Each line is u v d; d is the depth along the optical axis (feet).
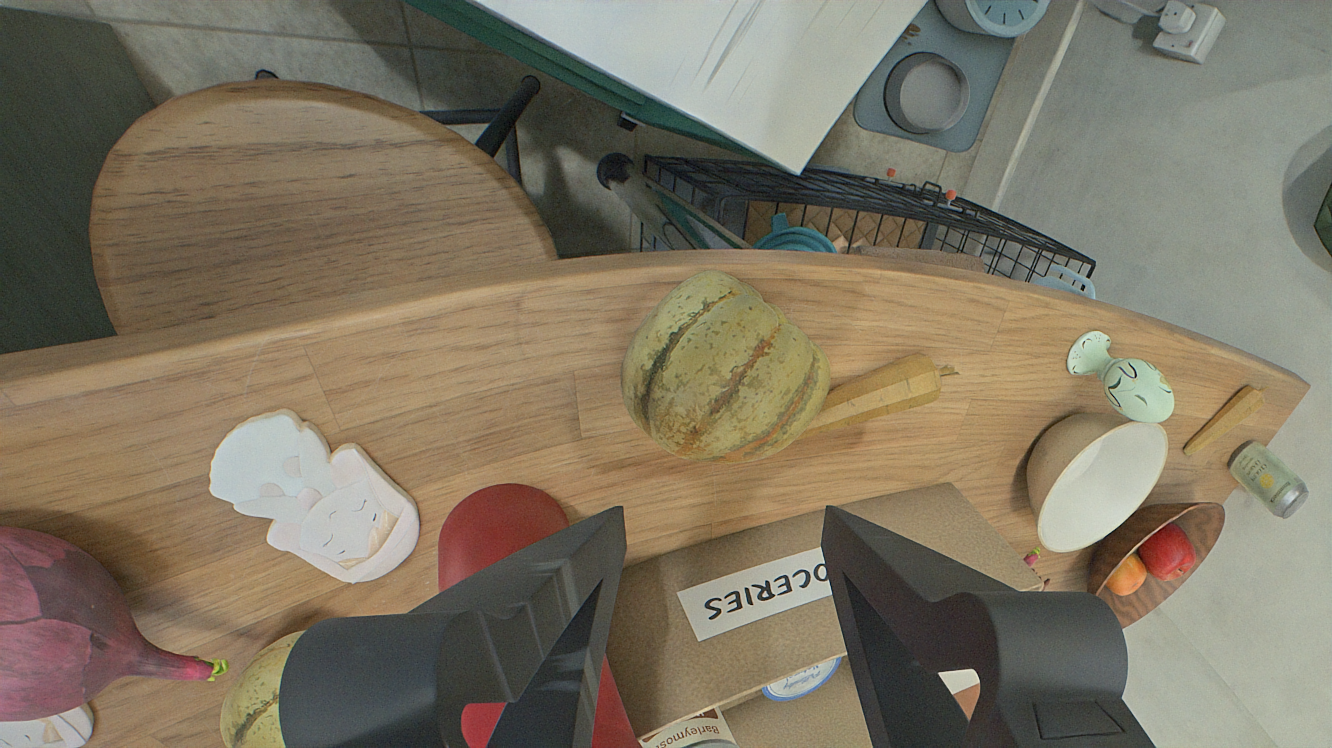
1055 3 1.601
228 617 0.376
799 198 1.368
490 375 0.500
